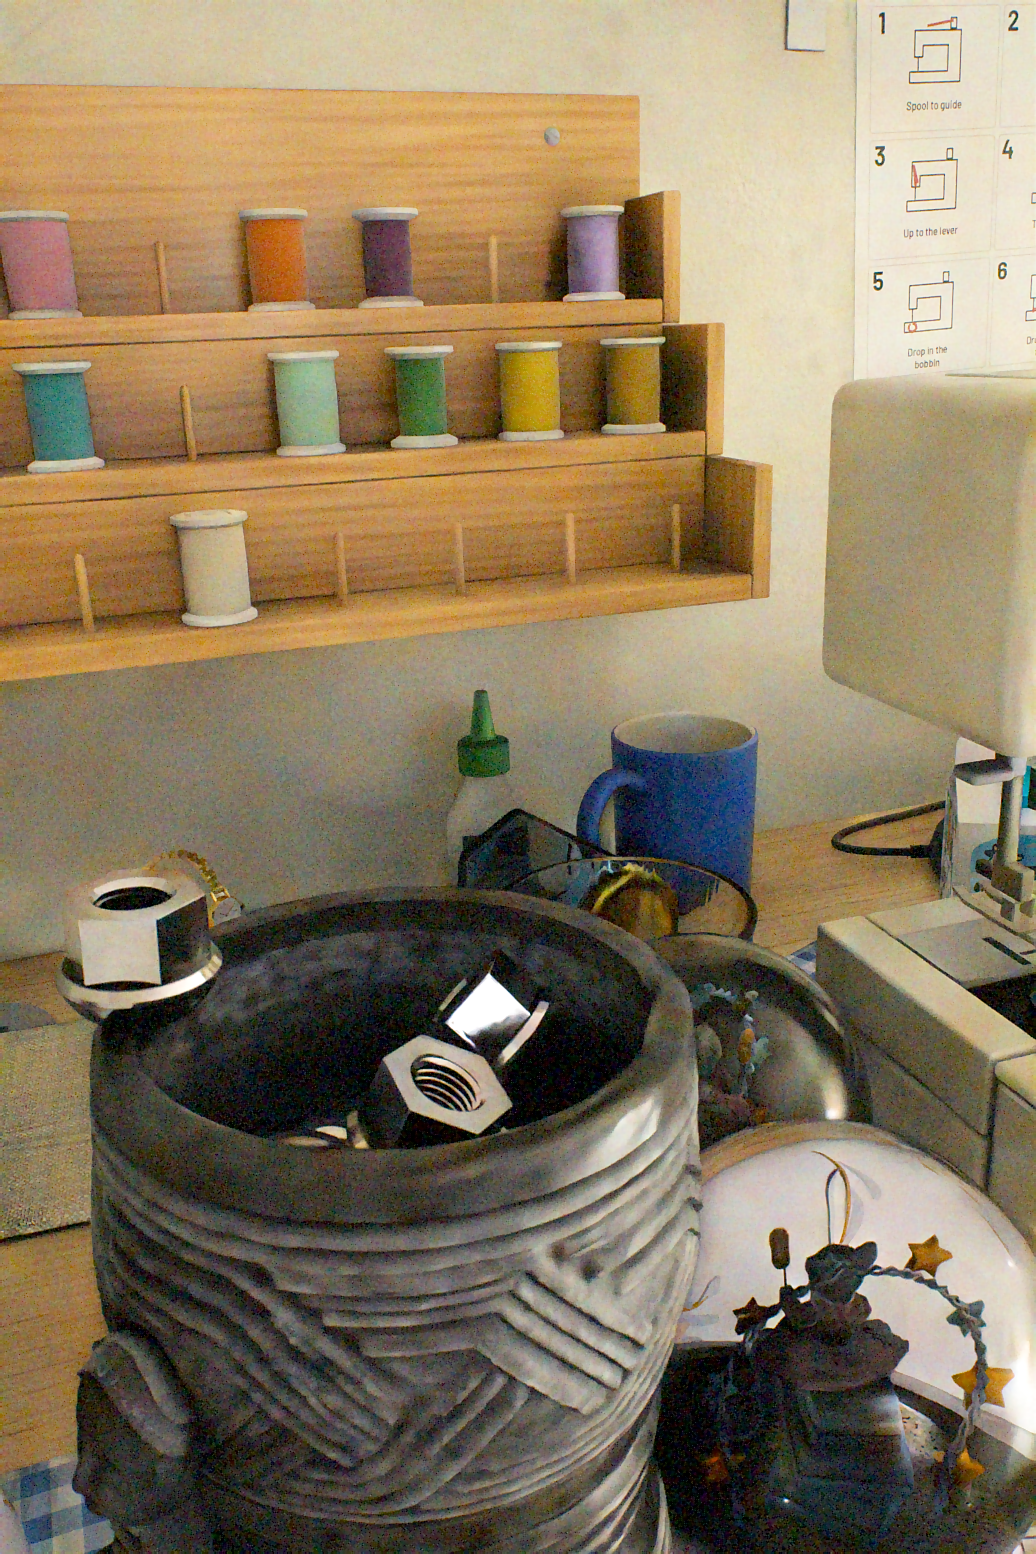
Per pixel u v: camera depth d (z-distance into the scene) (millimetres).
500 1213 163
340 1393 165
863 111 722
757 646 801
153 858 675
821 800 851
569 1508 189
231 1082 234
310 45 623
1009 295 786
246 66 617
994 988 483
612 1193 172
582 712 775
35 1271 453
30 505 542
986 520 351
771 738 825
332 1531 177
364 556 593
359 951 242
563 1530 188
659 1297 185
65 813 693
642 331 656
